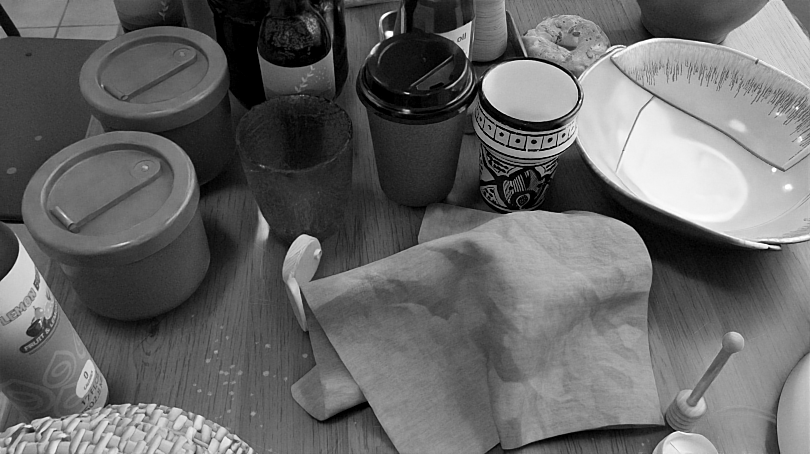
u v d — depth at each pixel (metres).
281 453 0.492
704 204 0.632
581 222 0.538
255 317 0.560
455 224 0.613
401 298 0.506
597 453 0.495
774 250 0.528
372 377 0.508
